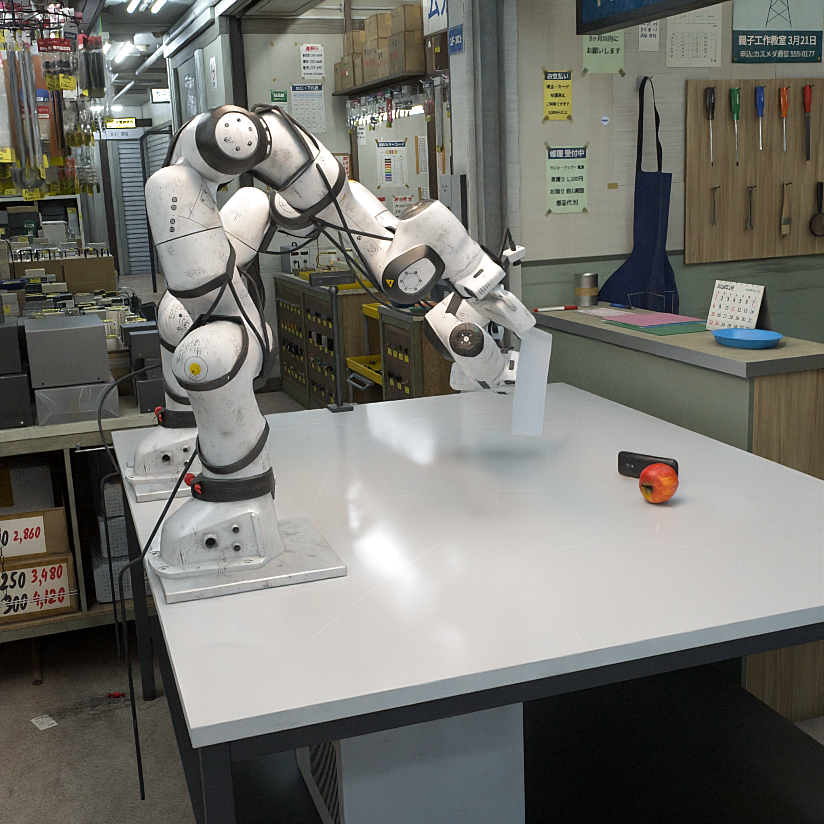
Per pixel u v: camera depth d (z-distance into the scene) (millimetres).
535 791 1991
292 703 1295
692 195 3581
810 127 3689
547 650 1408
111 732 2728
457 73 3270
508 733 1804
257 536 1710
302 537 1837
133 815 2366
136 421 2889
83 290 5542
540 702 2320
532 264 3444
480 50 3167
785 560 1686
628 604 1543
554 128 3381
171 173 1629
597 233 3503
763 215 3692
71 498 2869
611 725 2213
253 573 1679
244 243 2280
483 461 2329
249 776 2081
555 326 3219
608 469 2228
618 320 3049
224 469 1686
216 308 1705
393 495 2112
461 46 3212
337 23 6673
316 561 1720
